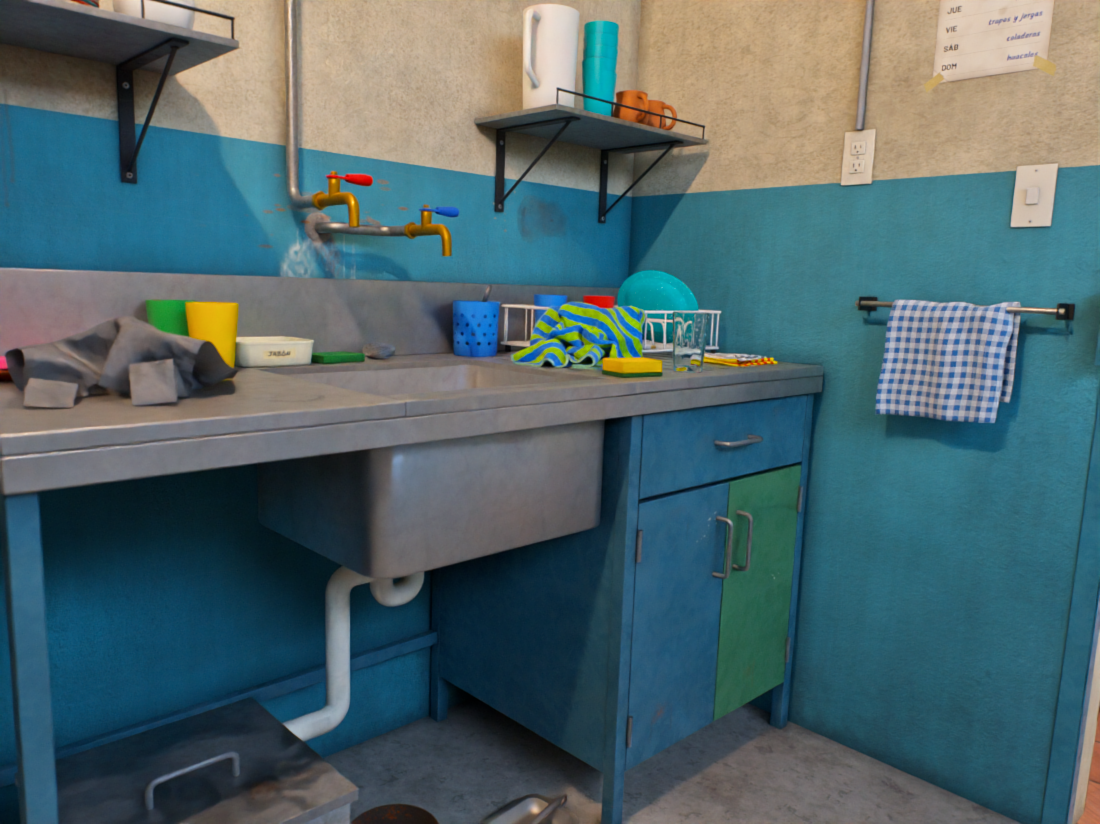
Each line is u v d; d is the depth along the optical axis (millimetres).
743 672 1881
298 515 1368
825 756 1929
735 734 2012
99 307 1402
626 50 2218
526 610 1749
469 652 1906
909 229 1771
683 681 1719
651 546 1583
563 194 2130
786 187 1969
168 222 1481
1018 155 1611
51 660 1445
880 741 1913
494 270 2007
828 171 1891
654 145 2079
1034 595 1654
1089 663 1594
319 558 1782
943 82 1698
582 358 1631
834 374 1920
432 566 1274
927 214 1742
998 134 1633
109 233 1418
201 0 1470
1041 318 1605
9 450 819
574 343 1701
